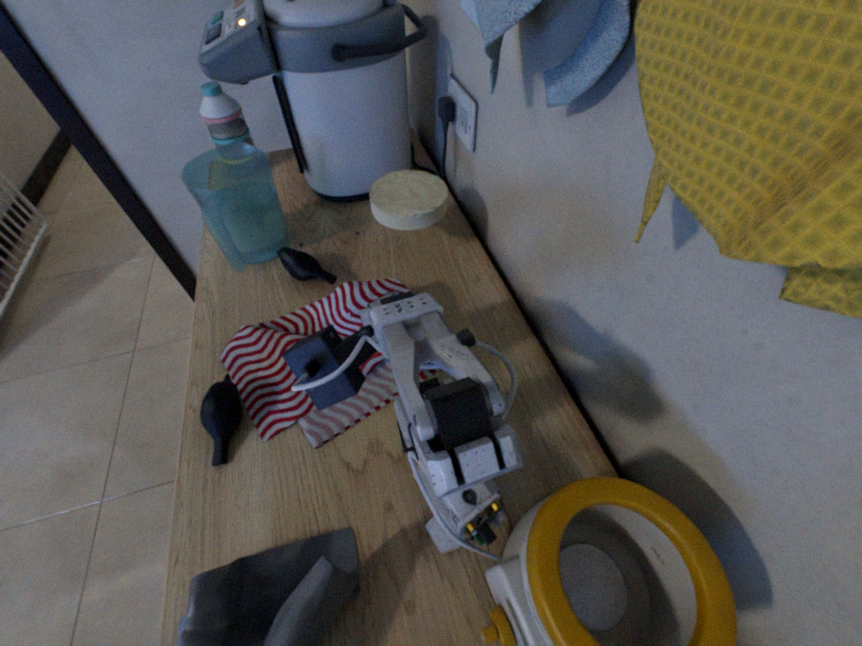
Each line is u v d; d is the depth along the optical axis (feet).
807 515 0.777
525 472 1.352
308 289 1.933
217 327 1.799
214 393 1.398
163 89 3.272
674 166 0.635
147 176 3.752
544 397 1.528
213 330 1.788
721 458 0.949
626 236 1.080
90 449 4.326
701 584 0.785
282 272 2.015
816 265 0.380
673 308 0.981
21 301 5.789
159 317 5.510
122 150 3.526
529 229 1.623
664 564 0.906
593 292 1.294
